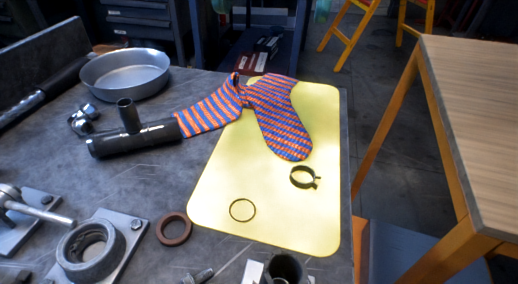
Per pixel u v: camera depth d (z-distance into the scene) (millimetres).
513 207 278
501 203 282
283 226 264
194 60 2166
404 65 2438
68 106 425
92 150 317
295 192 295
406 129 1767
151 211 280
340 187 301
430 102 477
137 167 326
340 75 2312
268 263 156
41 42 445
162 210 281
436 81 471
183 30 1786
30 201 281
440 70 498
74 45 508
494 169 317
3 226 257
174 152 345
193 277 221
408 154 1595
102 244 245
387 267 865
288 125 375
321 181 306
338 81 2237
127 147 330
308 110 408
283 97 427
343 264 238
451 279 836
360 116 1877
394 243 925
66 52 494
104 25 2391
